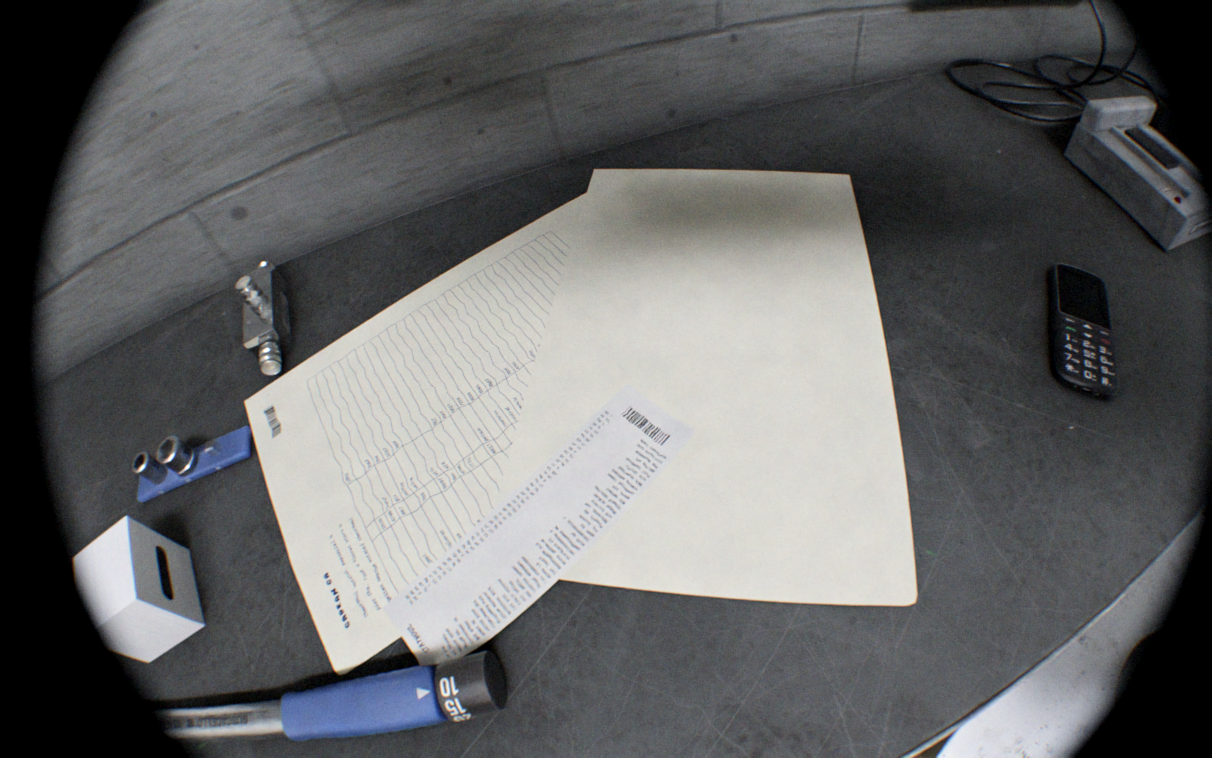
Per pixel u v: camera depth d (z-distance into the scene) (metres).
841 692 0.252
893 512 0.308
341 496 0.354
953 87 0.615
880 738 0.234
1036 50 0.686
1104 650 0.367
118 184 0.398
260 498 0.359
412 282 0.481
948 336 0.383
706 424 0.361
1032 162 0.508
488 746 0.253
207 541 0.339
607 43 0.505
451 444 0.371
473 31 0.451
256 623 0.300
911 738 0.231
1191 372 0.329
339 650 0.289
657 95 0.570
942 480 0.317
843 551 0.299
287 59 0.400
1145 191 0.412
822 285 0.426
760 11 0.528
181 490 0.368
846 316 0.404
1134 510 0.278
